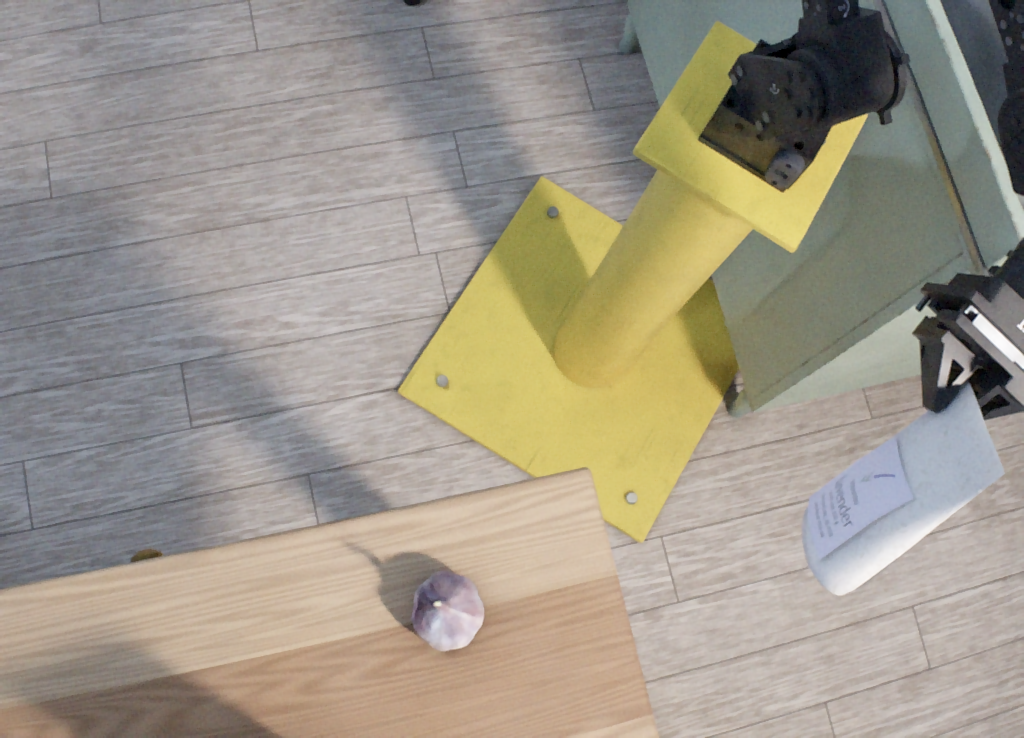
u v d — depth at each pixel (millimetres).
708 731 1613
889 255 1176
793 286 1418
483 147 1831
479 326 1729
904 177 1117
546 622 848
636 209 1239
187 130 1765
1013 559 1762
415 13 1887
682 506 1707
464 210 1794
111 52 1785
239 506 1609
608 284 1379
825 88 842
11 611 791
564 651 844
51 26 1783
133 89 1771
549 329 1744
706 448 1739
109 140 1740
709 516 1708
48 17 1787
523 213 1794
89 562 1554
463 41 1884
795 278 1408
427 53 1867
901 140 1108
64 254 1677
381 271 1744
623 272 1316
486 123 1845
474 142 1832
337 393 1679
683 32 1599
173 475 1607
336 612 827
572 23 1926
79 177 1715
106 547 1563
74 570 1547
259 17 1842
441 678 825
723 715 1623
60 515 1566
